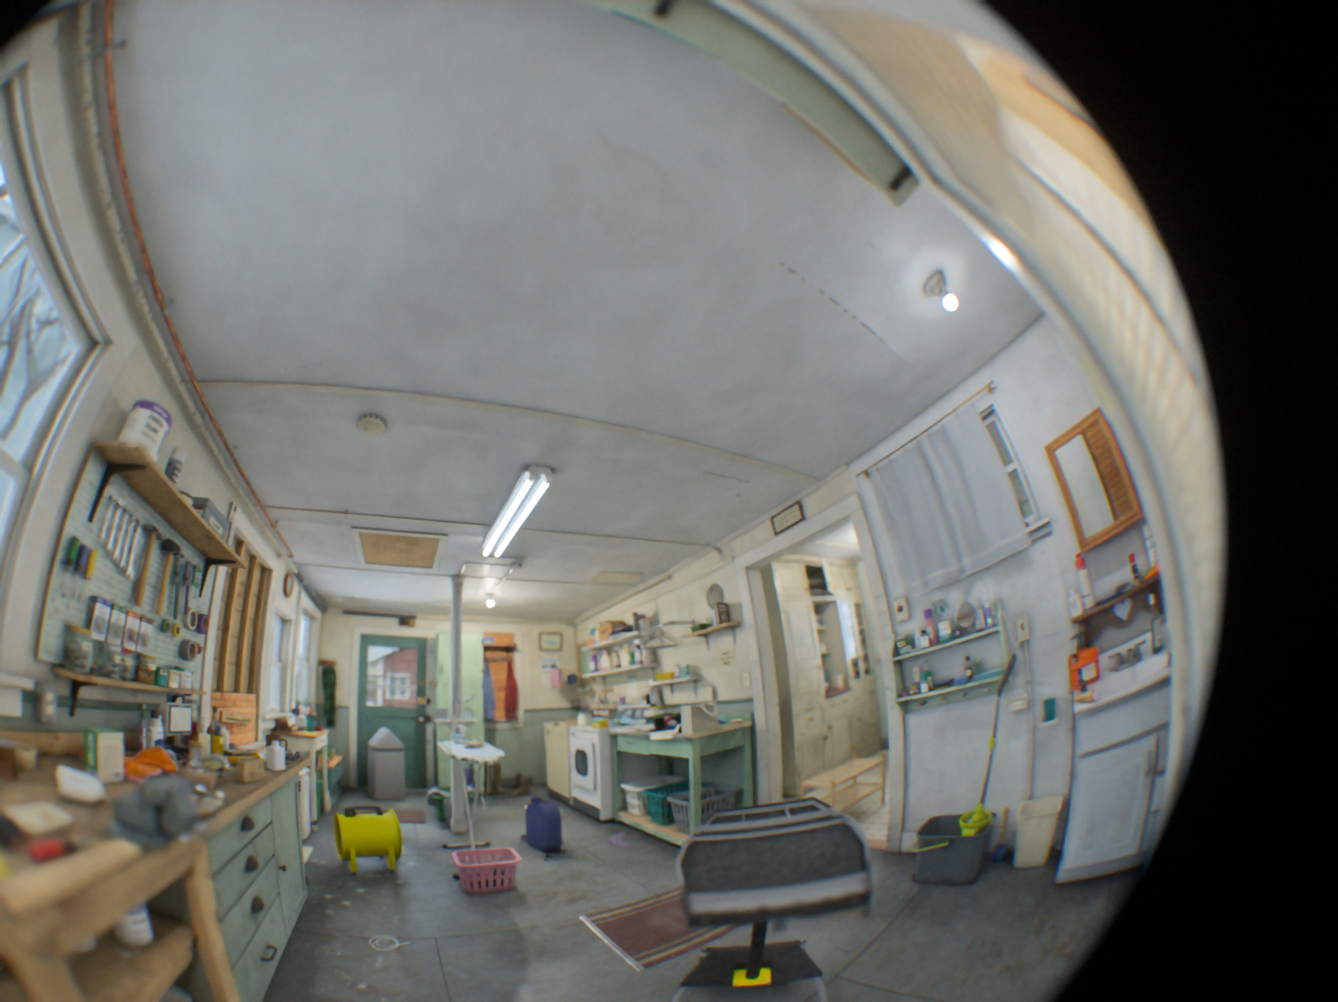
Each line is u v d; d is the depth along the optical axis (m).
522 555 3.373
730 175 0.703
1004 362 0.882
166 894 0.509
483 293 1.138
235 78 0.360
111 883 0.231
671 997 0.749
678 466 2.118
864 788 1.966
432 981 0.940
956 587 1.255
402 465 2.058
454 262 1.023
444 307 1.180
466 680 4.842
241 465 1.929
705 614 3.303
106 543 0.915
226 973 0.437
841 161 0.547
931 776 1.134
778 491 2.374
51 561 0.651
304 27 0.300
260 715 2.507
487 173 0.764
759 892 0.550
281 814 1.264
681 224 0.878
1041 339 0.617
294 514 2.528
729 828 1.006
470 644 5.032
